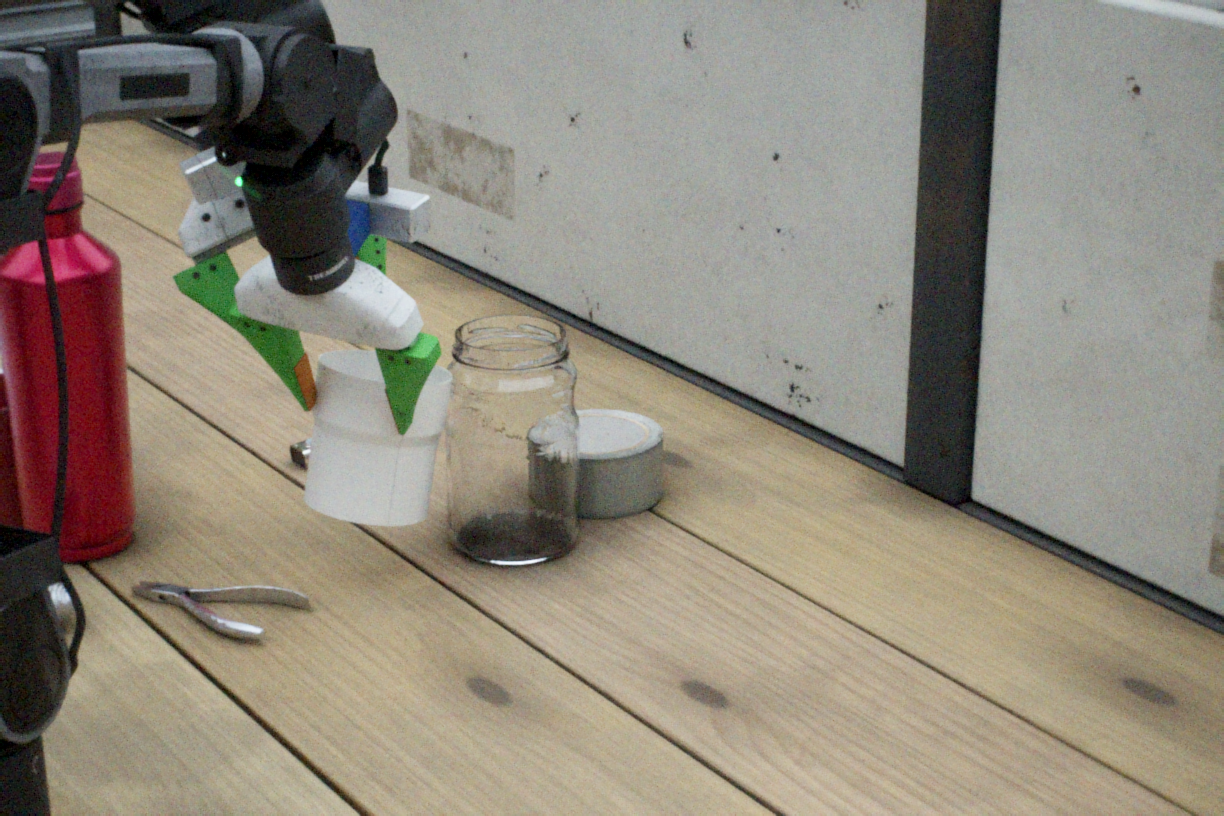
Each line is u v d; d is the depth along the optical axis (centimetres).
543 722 135.2
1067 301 153.1
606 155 196.4
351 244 139.5
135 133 275.2
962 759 130.9
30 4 138.9
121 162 261.9
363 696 138.3
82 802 126.4
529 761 130.8
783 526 162.9
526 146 207.2
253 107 124.4
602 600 151.1
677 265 191.0
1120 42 144.1
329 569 155.8
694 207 187.1
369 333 137.8
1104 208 148.4
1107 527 154.5
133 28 278.6
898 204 165.6
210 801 126.6
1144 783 128.6
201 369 194.3
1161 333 146.5
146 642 145.3
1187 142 141.2
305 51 126.2
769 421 182.8
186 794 127.3
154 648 144.5
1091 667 142.0
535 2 200.7
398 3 221.5
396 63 224.4
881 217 167.5
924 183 161.1
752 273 182.4
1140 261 146.7
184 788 127.9
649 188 192.0
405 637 145.9
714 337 188.7
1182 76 140.4
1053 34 148.8
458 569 155.8
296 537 160.9
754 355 184.5
